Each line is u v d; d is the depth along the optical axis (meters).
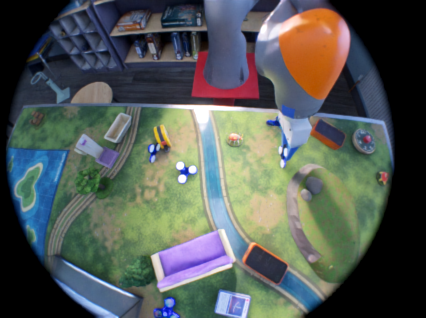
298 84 0.272
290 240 0.471
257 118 0.640
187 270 0.398
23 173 0.628
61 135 0.688
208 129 0.638
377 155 0.541
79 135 0.678
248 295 0.425
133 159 0.614
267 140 0.602
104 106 0.727
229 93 0.828
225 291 0.426
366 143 0.546
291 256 0.454
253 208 0.517
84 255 0.494
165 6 1.615
